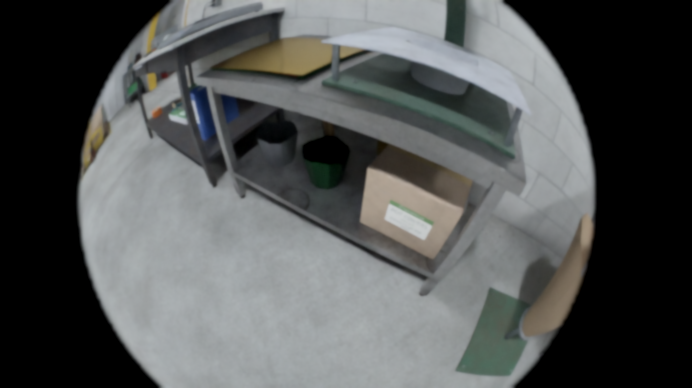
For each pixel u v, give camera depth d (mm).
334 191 1022
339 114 534
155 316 755
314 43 846
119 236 1012
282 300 912
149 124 1513
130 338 566
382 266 1022
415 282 969
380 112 485
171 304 825
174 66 752
